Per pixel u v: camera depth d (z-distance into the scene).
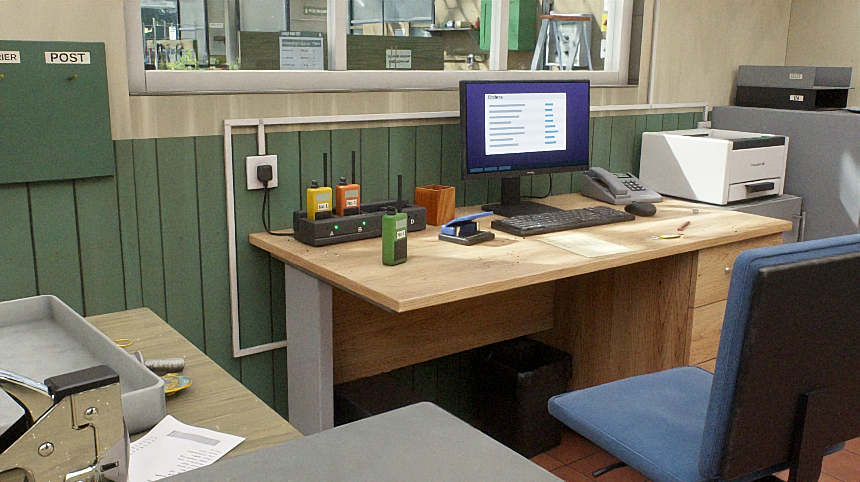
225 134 1.988
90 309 1.887
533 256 1.898
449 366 2.602
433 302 1.592
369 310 2.168
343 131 2.203
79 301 1.868
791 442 1.465
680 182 2.792
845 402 1.514
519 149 2.352
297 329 2.013
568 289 2.545
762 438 1.417
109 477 0.514
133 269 1.930
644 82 2.910
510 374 2.362
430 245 1.991
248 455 0.289
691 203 2.622
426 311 2.288
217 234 2.041
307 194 1.978
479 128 2.266
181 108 1.926
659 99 2.978
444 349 2.357
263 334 2.173
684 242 2.066
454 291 1.620
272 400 2.229
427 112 2.343
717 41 3.121
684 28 2.987
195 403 0.661
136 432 0.605
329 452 0.292
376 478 0.275
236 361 2.141
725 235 2.161
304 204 2.174
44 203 1.784
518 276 1.724
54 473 0.491
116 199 1.875
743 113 3.070
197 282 2.033
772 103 3.081
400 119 2.308
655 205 2.577
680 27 2.973
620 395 1.779
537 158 2.393
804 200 2.916
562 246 1.995
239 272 2.097
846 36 3.209
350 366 2.166
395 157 2.322
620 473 2.372
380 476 0.276
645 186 2.689
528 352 2.610
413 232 2.133
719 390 1.374
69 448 0.495
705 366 2.258
